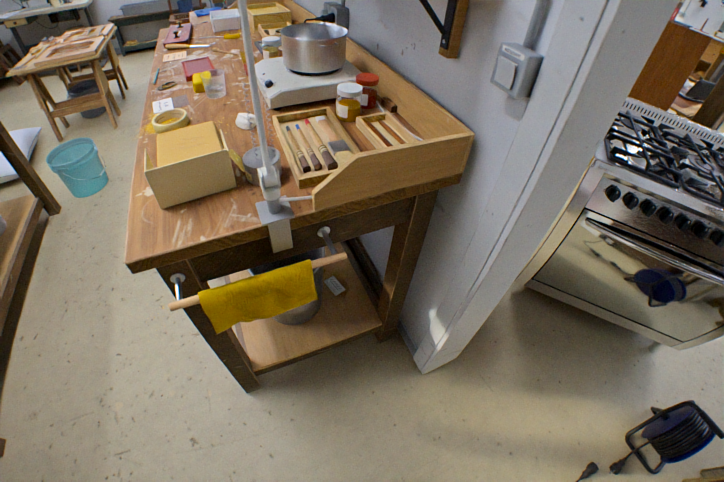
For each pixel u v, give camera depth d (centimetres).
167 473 93.4
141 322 131.6
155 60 114.5
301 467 99.8
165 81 99.8
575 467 100.5
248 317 66.7
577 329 142.1
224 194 62.2
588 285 121.8
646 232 96.1
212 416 108.7
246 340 113.7
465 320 94.8
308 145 72.3
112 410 104.8
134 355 120.9
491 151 65.0
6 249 132.2
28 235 143.3
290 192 63.7
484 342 137.1
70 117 255.0
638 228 96.9
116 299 137.8
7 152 137.0
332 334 118.3
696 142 112.0
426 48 74.4
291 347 113.5
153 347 124.4
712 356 130.9
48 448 92.1
